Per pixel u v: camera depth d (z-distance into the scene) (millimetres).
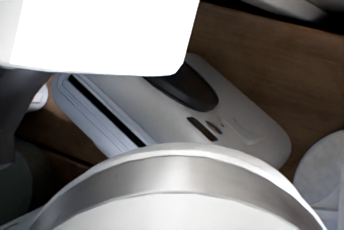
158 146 188
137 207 115
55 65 110
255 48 356
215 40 365
